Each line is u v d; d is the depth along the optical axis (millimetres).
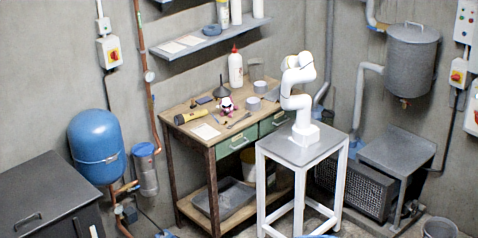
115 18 2676
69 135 2604
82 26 2570
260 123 3075
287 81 2704
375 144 3375
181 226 3613
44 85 2565
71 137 2591
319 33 3621
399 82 2874
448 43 2863
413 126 3317
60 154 2795
